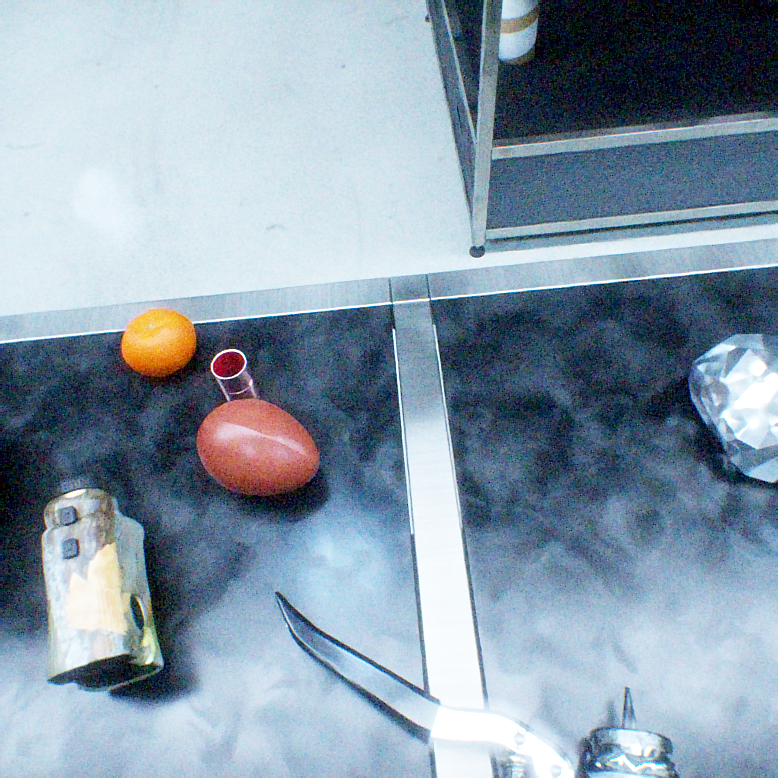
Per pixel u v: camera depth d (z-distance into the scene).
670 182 1.490
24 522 0.416
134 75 2.242
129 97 2.168
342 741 0.333
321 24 2.337
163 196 1.867
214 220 1.792
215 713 0.345
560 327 0.470
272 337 0.485
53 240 1.797
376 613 0.367
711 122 1.365
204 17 2.431
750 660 0.339
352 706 0.342
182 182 1.896
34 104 2.188
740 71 1.458
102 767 0.335
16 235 1.821
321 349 0.476
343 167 1.878
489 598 0.367
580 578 0.369
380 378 0.457
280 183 1.859
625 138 1.373
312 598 0.375
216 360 0.435
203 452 0.382
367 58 2.189
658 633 0.350
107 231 1.801
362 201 1.789
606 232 1.652
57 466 0.437
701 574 0.366
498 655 0.350
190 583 0.385
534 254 1.629
